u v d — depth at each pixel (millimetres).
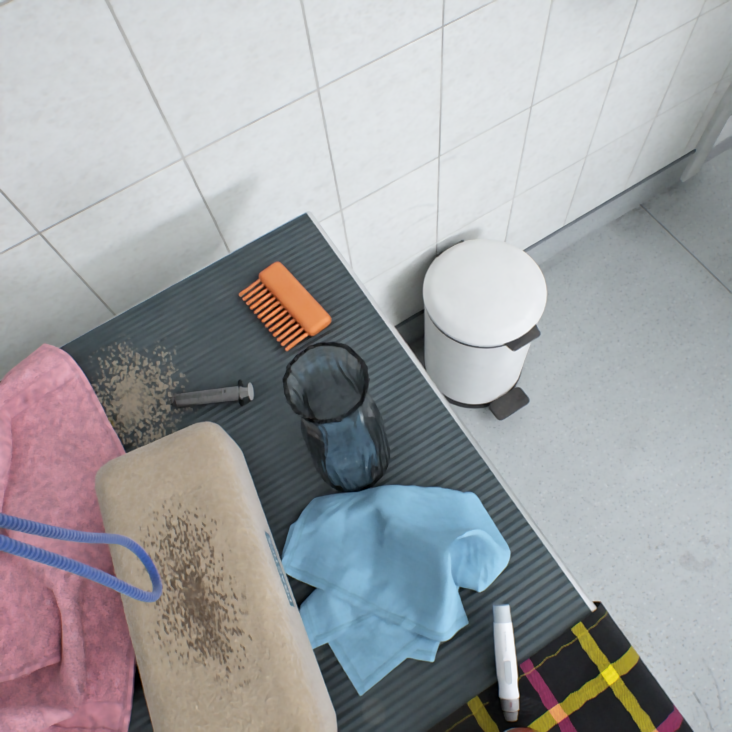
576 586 588
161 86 686
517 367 1393
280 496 642
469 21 860
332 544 610
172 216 845
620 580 1340
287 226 785
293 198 950
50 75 611
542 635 569
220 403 691
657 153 1545
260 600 499
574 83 1116
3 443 662
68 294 852
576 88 1130
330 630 581
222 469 548
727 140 1808
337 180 973
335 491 640
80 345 737
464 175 1156
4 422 675
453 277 1241
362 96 863
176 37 652
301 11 708
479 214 1301
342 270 751
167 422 687
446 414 665
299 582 605
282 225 786
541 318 1615
